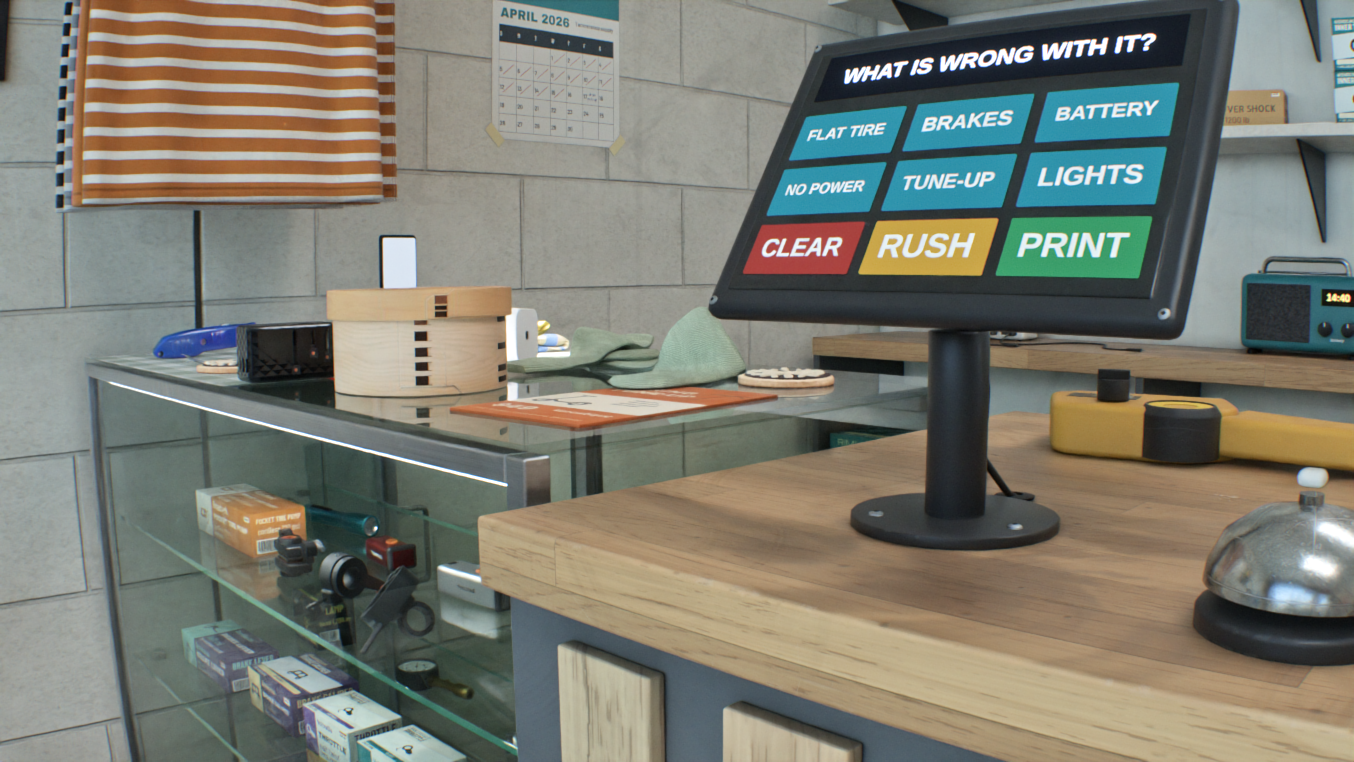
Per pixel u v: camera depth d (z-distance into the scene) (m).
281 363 1.002
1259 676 0.322
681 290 2.227
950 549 0.502
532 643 0.593
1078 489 0.634
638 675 0.513
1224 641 0.351
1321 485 0.352
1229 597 0.352
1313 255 1.931
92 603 1.430
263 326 0.989
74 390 1.400
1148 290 0.428
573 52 1.985
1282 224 1.973
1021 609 0.409
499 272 1.909
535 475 0.641
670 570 0.480
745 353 2.376
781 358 2.463
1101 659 0.350
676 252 2.209
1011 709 0.358
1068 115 0.497
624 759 0.525
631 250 2.124
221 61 1.246
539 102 1.940
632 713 0.517
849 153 0.585
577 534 0.544
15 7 1.281
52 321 1.370
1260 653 0.337
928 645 0.382
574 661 0.547
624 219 2.105
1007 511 0.554
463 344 0.896
